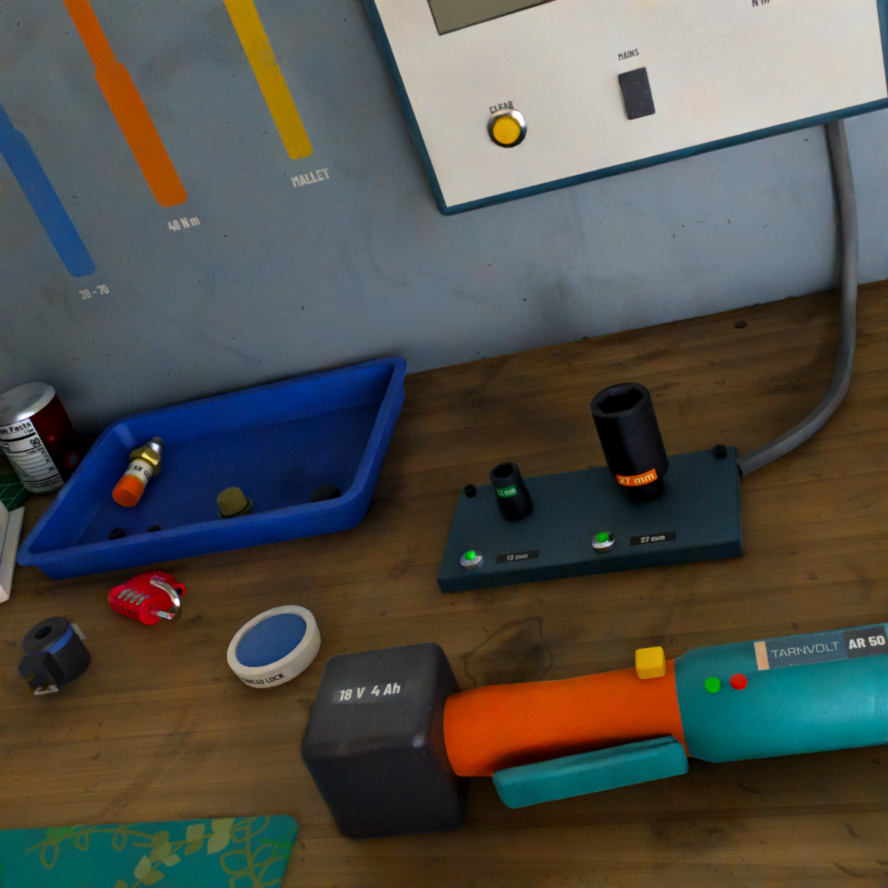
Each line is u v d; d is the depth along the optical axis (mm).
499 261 930
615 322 944
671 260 901
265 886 578
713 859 511
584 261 916
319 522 828
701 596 655
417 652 581
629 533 702
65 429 1041
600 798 559
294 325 1005
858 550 644
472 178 774
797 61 690
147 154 932
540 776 527
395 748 536
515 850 550
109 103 911
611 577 695
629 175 866
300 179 920
